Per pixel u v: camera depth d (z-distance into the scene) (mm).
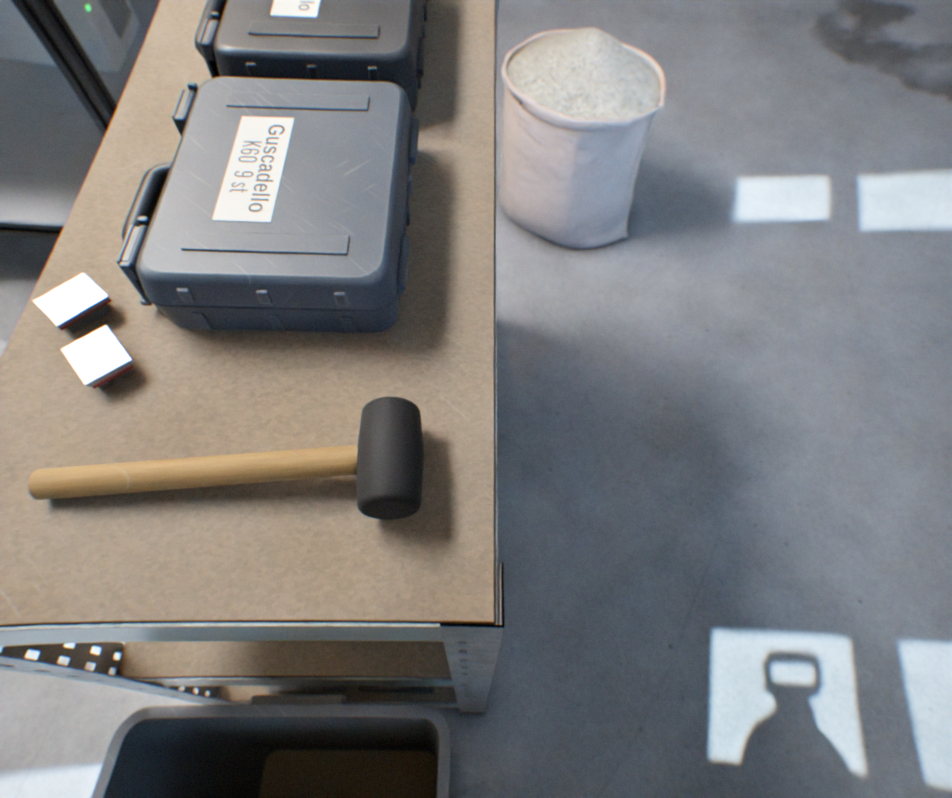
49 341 577
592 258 1697
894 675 1180
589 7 2289
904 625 1223
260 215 553
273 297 532
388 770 1063
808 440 1418
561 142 1454
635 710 1145
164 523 490
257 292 524
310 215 554
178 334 581
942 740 1136
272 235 539
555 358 1532
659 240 1727
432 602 459
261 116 621
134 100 749
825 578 1265
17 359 567
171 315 558
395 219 561
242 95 633
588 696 1155
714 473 1377
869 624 1223
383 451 462
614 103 1386
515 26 2235
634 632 1210
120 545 482
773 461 1392
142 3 1859
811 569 1273
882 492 1356
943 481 1370
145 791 732
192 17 832
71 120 1607
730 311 1602
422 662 755
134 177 685
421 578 467
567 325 1583
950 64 2068
